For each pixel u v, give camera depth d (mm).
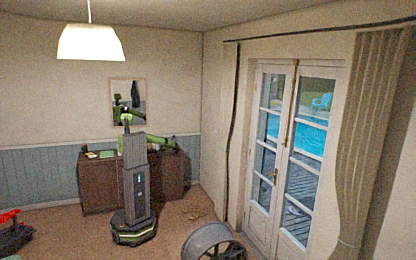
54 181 3457
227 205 3383
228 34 3025
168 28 3532
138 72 3528
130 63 3457
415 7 1242
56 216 3324
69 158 3460
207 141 3899
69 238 2932
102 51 1378
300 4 1774
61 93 3219
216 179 3671
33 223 3165
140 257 2719
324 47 1741
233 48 2711
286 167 2353
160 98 3746
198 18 2596
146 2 1939
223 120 3072
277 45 2205
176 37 3607
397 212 1359
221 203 3287
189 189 4204
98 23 3176
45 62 3057
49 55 3055
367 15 1436
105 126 3545
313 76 1980
